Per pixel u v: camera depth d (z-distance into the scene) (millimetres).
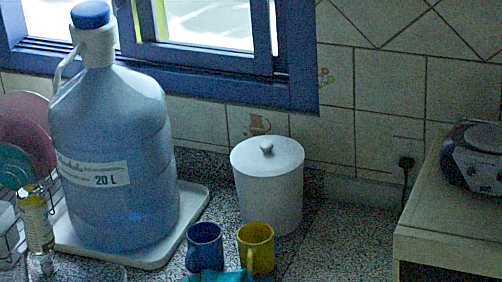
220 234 2206
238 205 2449
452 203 1928
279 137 2340
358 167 2376
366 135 2316
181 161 2553
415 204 1934
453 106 2186
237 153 2297
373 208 2398
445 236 1849
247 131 2444
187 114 2487
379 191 2365
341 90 2275
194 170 2553
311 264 2245
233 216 2413
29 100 2516
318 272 2220
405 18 2115
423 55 2148
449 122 2214
